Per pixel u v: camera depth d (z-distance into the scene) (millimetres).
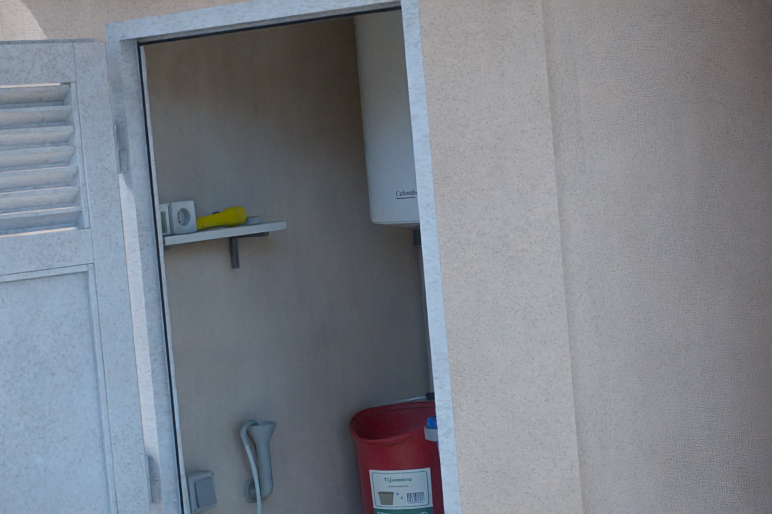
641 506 3421
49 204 3707
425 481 4465
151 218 3870
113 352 3768
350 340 4668
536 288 3267
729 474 3701
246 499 4341
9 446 3611
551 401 3273
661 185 3516
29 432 3644
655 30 3516
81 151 3725
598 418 3310
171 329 4161
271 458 4417
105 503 3767
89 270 3734
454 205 3354
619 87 3403
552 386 3268
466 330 3367
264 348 4409
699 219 3633
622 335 3385
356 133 4712
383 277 4784
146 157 3862
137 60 3849
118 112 3835
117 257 3778
